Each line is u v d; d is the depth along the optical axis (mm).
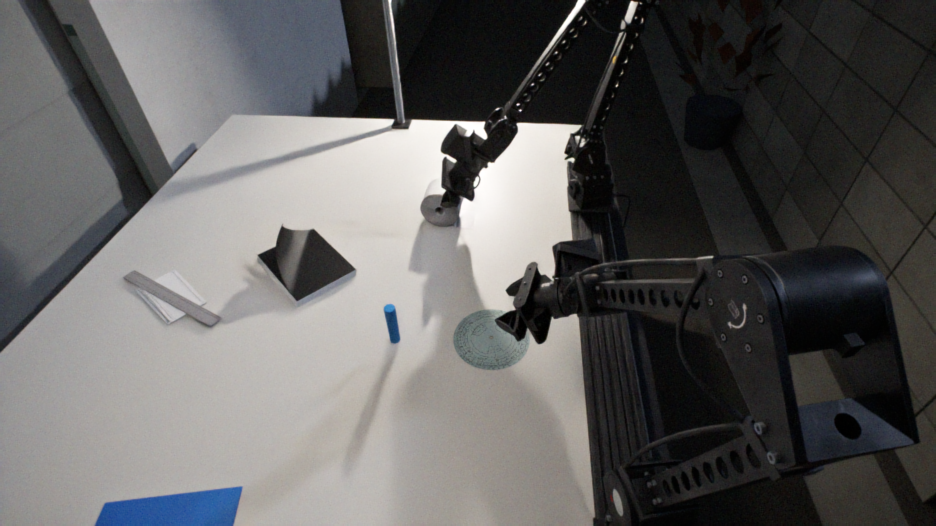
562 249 783
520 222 1352
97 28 1479
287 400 959
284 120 1804
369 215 1384
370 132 1731
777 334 313
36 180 1484
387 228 1341
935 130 1604
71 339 1077
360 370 1007
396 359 1025
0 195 1387
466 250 1271
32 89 1448
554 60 1087
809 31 2387
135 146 1743
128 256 1272
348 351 1042
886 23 1867
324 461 870
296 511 809
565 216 1368
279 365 1019
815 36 2334
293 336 1074
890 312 322
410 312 1119
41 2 1461
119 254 1278
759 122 2816
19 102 1414
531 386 974
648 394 961
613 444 853
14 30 1391
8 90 1383
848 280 323
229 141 1697
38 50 1459
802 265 329
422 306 1132
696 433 445
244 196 1459
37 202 1491
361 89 3898
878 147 1855
